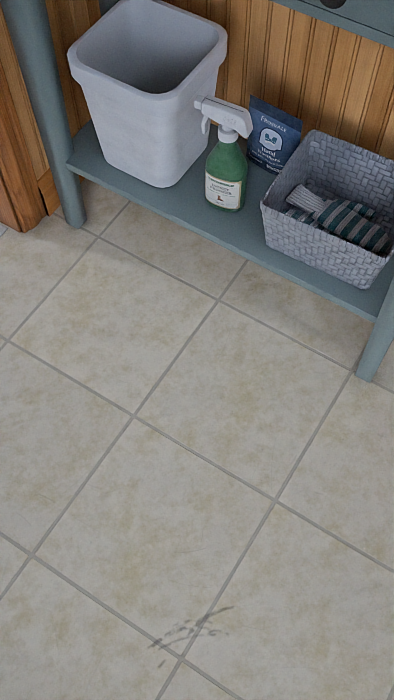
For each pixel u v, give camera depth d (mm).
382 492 1237
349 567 1176
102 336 1389
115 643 1120
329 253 1156
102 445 1280
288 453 1272
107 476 1252
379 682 1092
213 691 1087
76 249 1491
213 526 1209
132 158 1268
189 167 1327
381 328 1174
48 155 1339
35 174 1436
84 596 1154
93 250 1490
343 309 1418
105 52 1216
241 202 1263
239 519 1215
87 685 1091
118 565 1178
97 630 1129
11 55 1206
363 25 767
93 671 1101
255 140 1284
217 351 1373
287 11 1161
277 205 1220
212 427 1296
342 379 1343
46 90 1183
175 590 1159
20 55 1135
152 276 1457
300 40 1191
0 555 1186
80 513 1220
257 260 1238
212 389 1333
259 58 1271
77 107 1451
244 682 1093
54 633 1127
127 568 1176
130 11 1219
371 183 1240
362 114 1243
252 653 1112
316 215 1221
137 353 1371
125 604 1148
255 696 1083
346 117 1265
